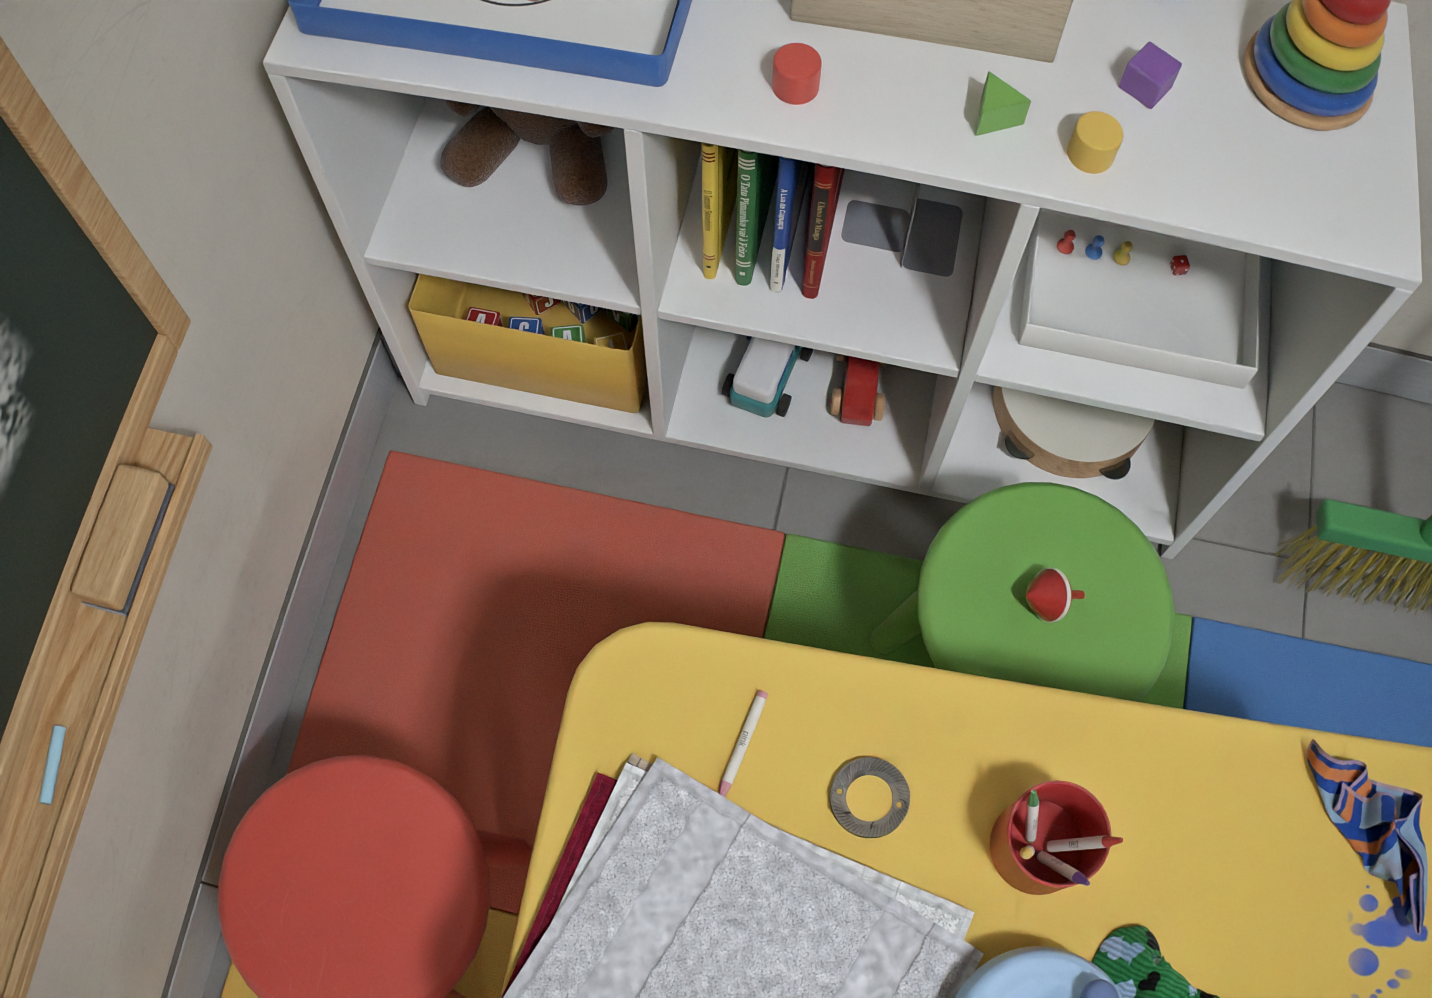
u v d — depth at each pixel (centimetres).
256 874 117.7
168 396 111.7
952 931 93.9
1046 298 133.1
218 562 128.3
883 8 104.5
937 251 135.4
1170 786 98.9
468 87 105.5
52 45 83.9
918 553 160.1
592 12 107.4
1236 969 93.5
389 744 150.4
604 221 136.9
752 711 100.5
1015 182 101.9
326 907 116.9
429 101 143.1
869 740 100.5
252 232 121.2
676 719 101.1
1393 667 153.1
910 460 158.7
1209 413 128.5
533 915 95.5
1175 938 94.5
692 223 136.8
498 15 107.3
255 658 142.1
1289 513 161.9
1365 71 99.8
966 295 133.5
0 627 89.8
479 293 167.2
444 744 150.4
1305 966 93.4
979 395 161.9
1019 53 106.1
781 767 99.7
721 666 102.7
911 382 162.6
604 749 100.3
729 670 102.6
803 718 101.1
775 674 102.5
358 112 125.9
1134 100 105.1
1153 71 102.3
